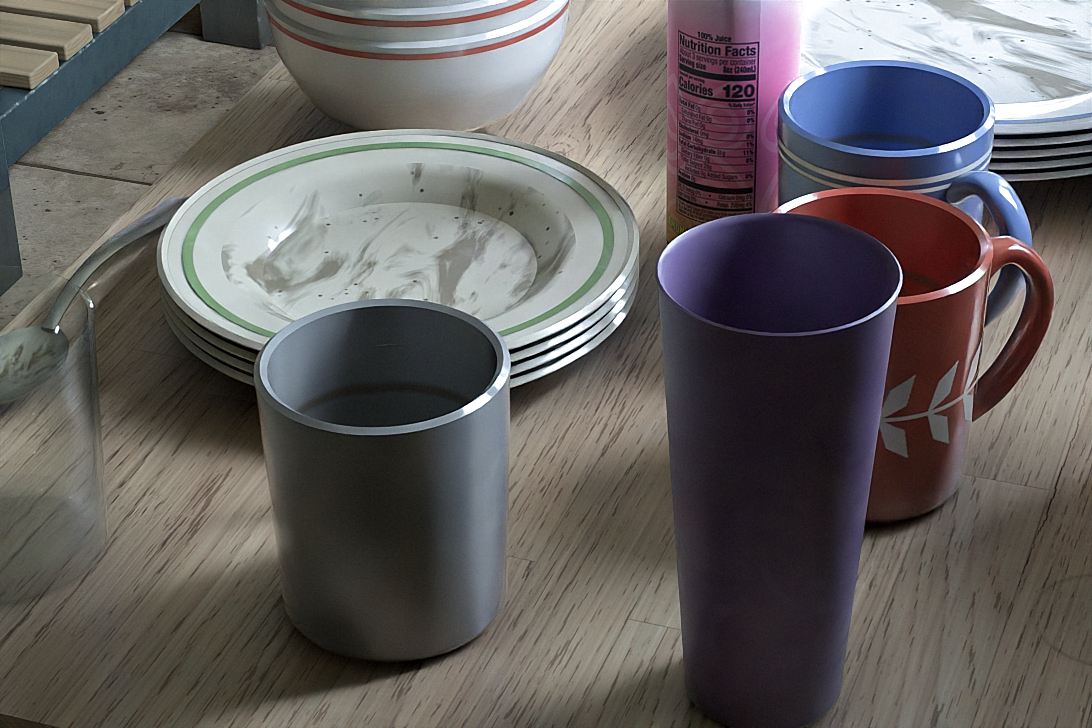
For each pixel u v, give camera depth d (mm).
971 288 847
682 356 728
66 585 869
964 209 949
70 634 846
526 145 1064
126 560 881
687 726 801
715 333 712
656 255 1057
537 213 1028
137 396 971
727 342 711
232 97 3267
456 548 808
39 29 2936
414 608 813
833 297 768
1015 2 1203
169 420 956
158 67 3347
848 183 935
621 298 976
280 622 850
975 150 938
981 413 917
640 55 1223
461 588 818
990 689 815
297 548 813
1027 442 935
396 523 793
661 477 919
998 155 1055
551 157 1056
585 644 837
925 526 891
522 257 1013
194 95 3273
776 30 980
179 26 3456
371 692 818
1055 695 812
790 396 717
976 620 845
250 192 1038
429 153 1065
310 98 1130
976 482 913
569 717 806
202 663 832
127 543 890
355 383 852
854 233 754
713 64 985
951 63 1147
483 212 1043
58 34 2923
